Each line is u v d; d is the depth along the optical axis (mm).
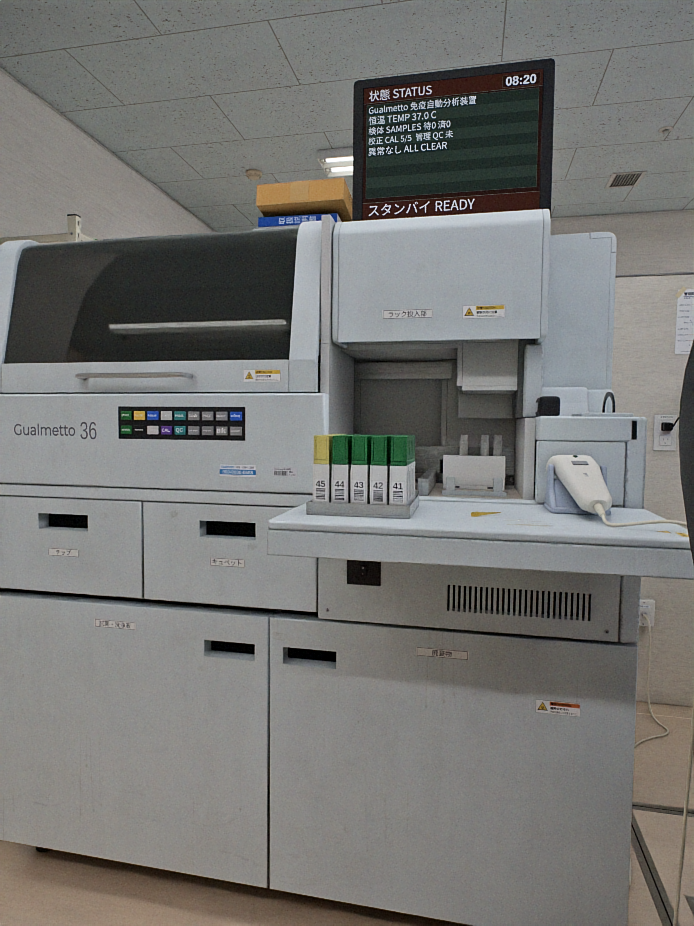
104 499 1160
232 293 1615
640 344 1999
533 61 1123
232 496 1091
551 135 1123
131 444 1128
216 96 2893
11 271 1212
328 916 1149
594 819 987
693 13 2283
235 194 4123
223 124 3162
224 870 1136
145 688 1151
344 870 1085
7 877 1240
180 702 1136
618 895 985
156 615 1137
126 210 3658
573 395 1117
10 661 1213
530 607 1008
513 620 997
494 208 1151
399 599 1035
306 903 1180
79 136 3213
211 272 1466
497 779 1017
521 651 997
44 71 2700
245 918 1143
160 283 1586
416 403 1346
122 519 1141
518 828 1014
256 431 1074
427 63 2614
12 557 1198
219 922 1133
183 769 1143
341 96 2882
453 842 1039
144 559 1136
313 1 2238
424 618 1028
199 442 1098
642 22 2336
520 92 1129
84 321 1531
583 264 1188
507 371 1099
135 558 1140
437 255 1029
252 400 1072
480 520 791
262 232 1185
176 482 1113
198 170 3738
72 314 1485
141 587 1141
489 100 1142
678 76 2692
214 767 1129
